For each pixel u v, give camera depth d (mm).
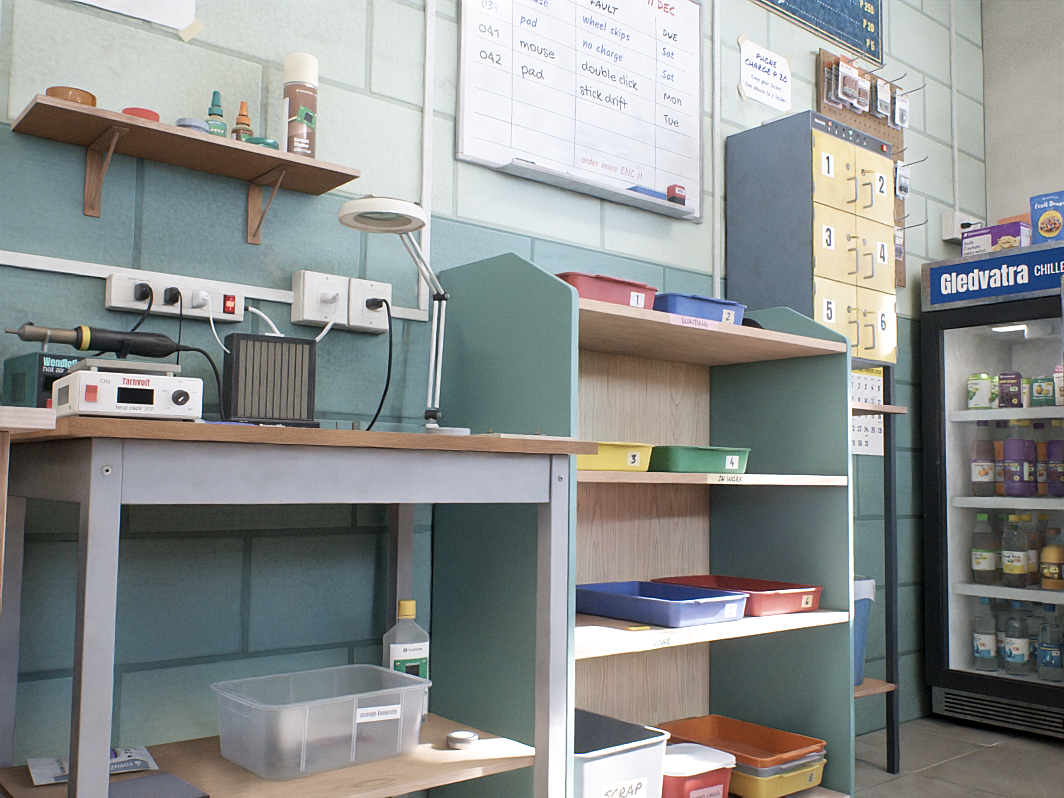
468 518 1773
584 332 1861
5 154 1426
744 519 2267
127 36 1546
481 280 1785
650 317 1708
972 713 2797
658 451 1817
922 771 2396
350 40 1804
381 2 1849
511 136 2021
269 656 1648
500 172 2013
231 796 1213
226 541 1610
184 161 1561
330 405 1741
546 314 1638
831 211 2301
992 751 2585
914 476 2978
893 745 2375
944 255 3158
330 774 1310
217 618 1593
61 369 1284
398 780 1288
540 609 1417
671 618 1780
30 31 1455
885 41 2995
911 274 3022
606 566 2127
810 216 2258
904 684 2886
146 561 1527
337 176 1629
